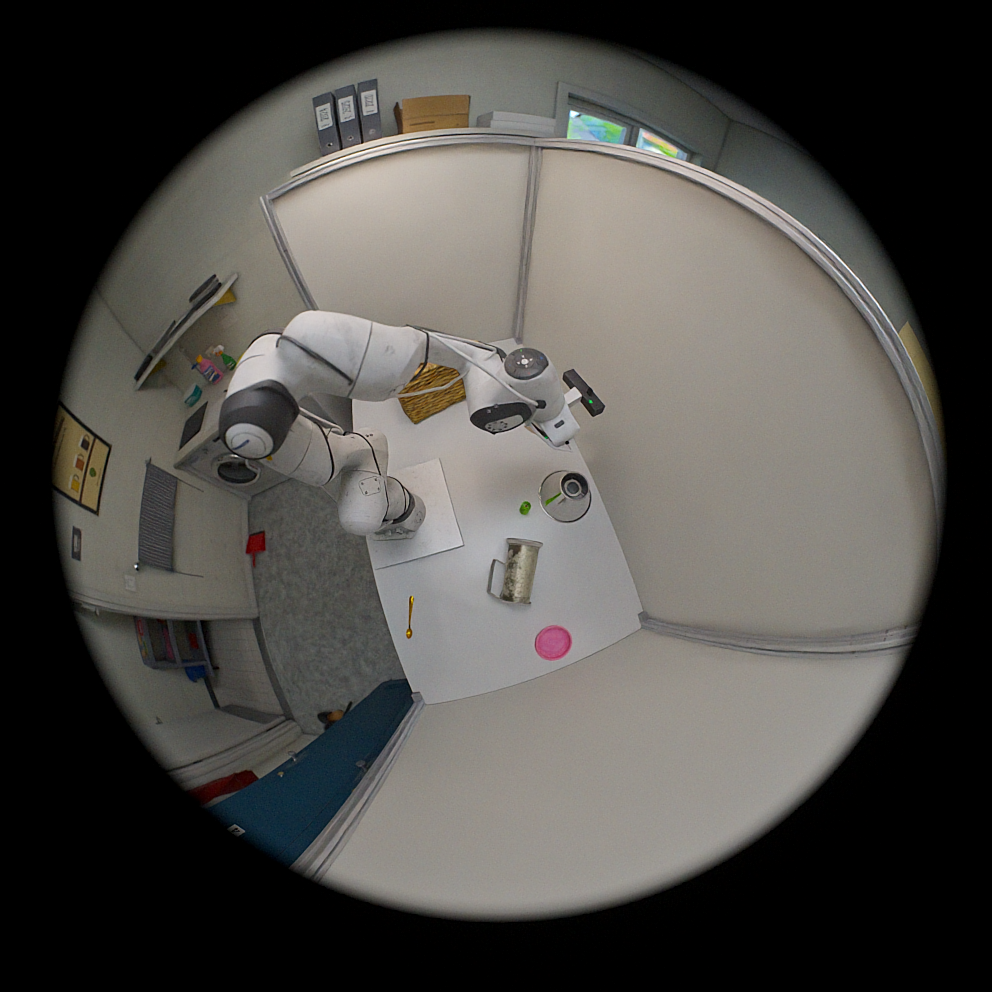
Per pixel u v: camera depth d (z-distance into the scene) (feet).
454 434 3.271
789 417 0.702
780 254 0.354
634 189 0.839
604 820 0.309
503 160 1.296
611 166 0.815
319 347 0.736
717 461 1.277
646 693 1.235
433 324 3.249
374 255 1.994
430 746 1.251
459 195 1.634
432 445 3.207
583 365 2.510
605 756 0.780
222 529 3.976
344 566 4.939
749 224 0.395
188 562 2.528
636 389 1.869
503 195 1.731
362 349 0.842
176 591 1.901
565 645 2.368
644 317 1.466
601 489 2.962
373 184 1.203
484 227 2.094
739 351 0.880
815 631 0.478
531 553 2.459
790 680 0.428
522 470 3.121
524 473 3.108
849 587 0.320
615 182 0.910
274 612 4.309
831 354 0.353
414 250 2.130
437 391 3.014
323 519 5.291
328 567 4.896
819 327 0.361
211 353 2.819
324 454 1.292
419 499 2.829
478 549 2.771
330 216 1.325
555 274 2.258
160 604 1.322
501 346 3.889
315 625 4.358
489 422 1.463
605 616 2.513
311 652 4.086
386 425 3.300
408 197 1.491
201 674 2.351
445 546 2.716
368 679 4.028
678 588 1.867
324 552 5.012
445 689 2.169
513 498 2.993
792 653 0.564
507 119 1.116
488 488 3.027
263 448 0.750
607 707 1.284
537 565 2.724
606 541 2.832
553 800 0.542
